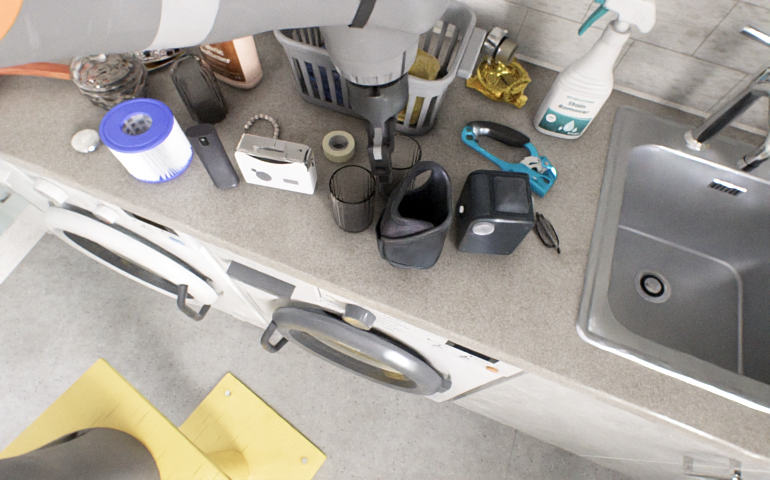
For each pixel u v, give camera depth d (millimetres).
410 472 1289
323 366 1414
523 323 588
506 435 1352
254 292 948
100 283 1495
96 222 869
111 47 216
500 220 535
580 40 758
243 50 679
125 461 578
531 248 642
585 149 736
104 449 573
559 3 718
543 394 748
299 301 895
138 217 731
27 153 664
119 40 212
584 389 563
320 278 600
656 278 893
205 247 770
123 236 875
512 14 765
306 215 644
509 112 764
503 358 582
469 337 575
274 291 727
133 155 591
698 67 722
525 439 1350
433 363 921
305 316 834
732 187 758
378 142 493
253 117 713
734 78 715
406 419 1355
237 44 663
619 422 715
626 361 573
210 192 652
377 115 478
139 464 593
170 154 634
